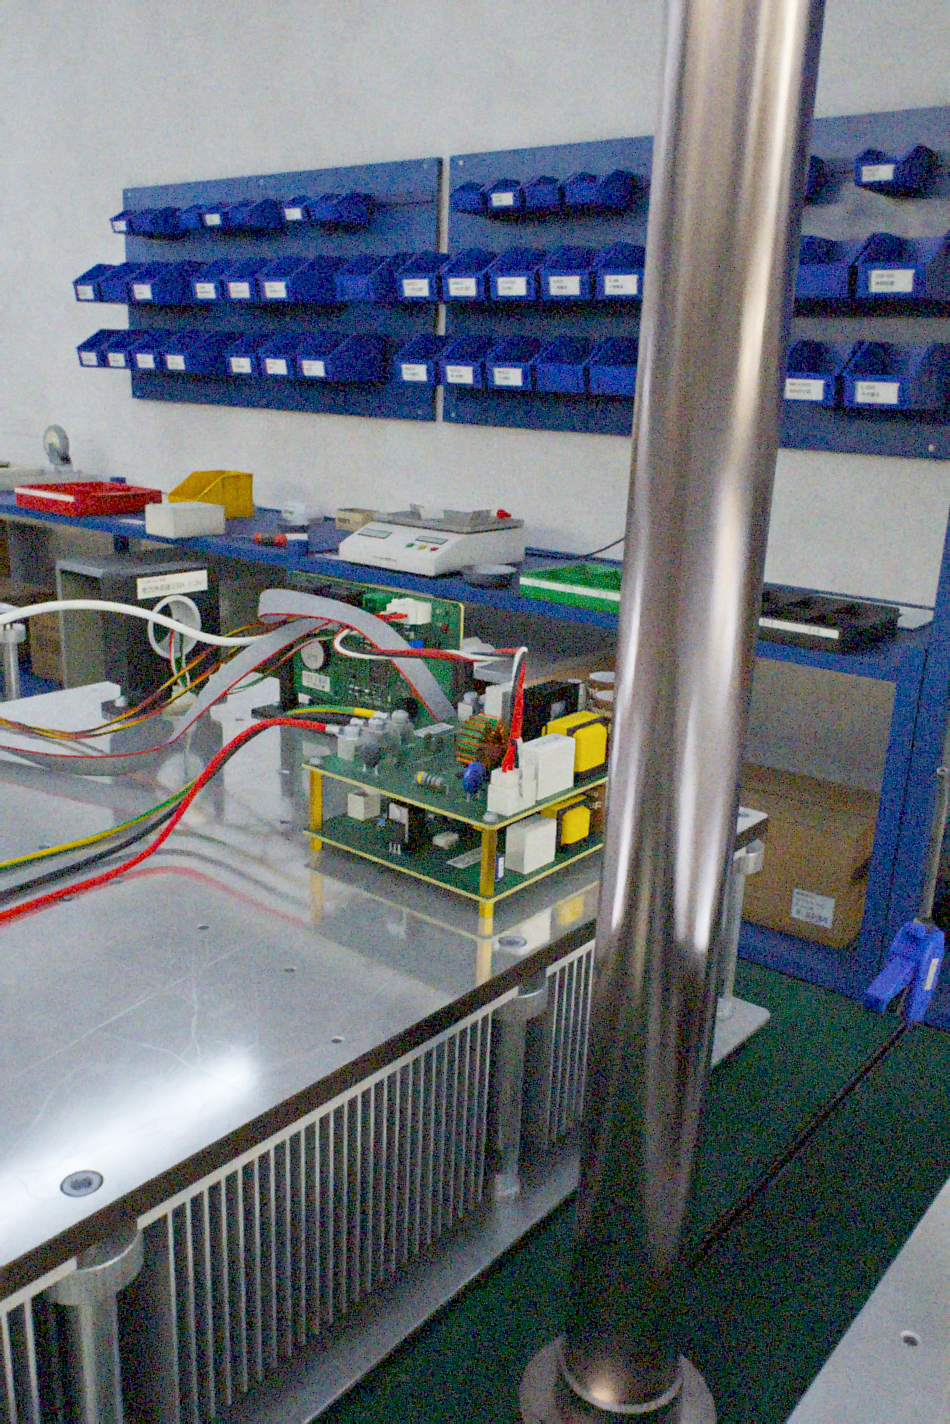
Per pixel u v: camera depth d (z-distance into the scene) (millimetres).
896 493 2498
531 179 2767
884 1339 276
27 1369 309
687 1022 339
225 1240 357
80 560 3333
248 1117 348
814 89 277
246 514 3453
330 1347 412
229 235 3574
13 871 507
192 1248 356
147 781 620
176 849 536
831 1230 493
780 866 2249
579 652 2591
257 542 2958
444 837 525
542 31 2801
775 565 2703
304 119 3322
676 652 307
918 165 2273
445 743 566
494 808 480
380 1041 390
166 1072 369
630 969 336
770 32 265
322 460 3549
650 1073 343
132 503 3444
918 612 2367
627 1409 377
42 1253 296
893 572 2536
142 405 4039
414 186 3101
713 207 277
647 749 318
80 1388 330
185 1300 352
